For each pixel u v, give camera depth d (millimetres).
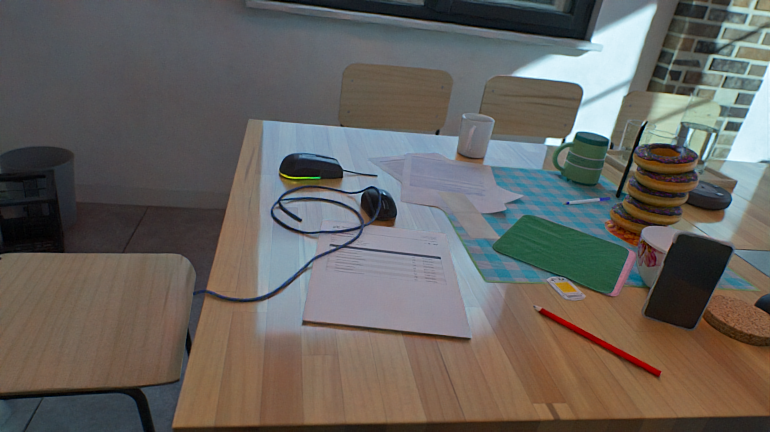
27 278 1109
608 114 2559
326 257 788
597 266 881
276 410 522
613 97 2522
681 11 2330
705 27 2321
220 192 2447
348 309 680
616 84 2493
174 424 492
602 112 2550
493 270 827
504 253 879
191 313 1779
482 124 1275
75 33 2070
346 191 1018
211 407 515
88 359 929
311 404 535
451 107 2429
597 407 586
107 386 885
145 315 1054
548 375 623
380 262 796
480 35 2228
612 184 1279
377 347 628
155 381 907
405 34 2251
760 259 1001
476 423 546
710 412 603
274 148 1195
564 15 2343
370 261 795
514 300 759
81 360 924
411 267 795
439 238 893
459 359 628
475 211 1019
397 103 1913
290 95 2300
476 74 2375
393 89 1884
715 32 2338
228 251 776
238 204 918
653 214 953
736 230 1118
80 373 898
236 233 827
